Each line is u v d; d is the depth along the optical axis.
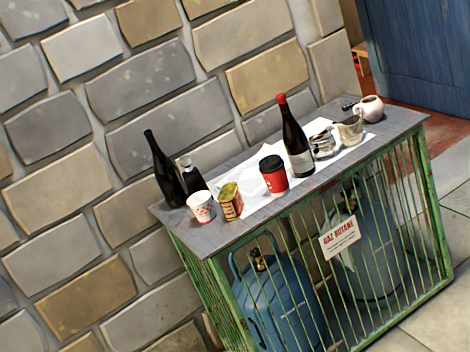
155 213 2.077
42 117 1.879
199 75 2.116
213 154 2.219
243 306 2.126
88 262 2.102
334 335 2.359
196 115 2.138
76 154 1.966
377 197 2.685
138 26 1.940
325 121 2.251
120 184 2.090
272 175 1.838
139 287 2.249
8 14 1.745
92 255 2.102
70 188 1.988
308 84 2.355
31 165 1.920
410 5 3.409
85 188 2.014
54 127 1.906
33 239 1.985
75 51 1.866
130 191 2.100
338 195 2.577
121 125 2.029
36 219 1.963
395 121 2.059
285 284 2.102
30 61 1.816
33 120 1.869
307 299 2.152
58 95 1.888
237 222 1.840
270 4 2.151
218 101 2.165
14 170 1.899
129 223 2.135
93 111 1.967
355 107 2.099
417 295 2.392
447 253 2.304
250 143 2.292
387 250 2.255
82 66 1.891
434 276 2.452
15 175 1.905
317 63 2.314
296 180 1.940
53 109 1.889
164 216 2.036
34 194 1.936
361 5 3.804
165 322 2.336
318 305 2.288
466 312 2.242
